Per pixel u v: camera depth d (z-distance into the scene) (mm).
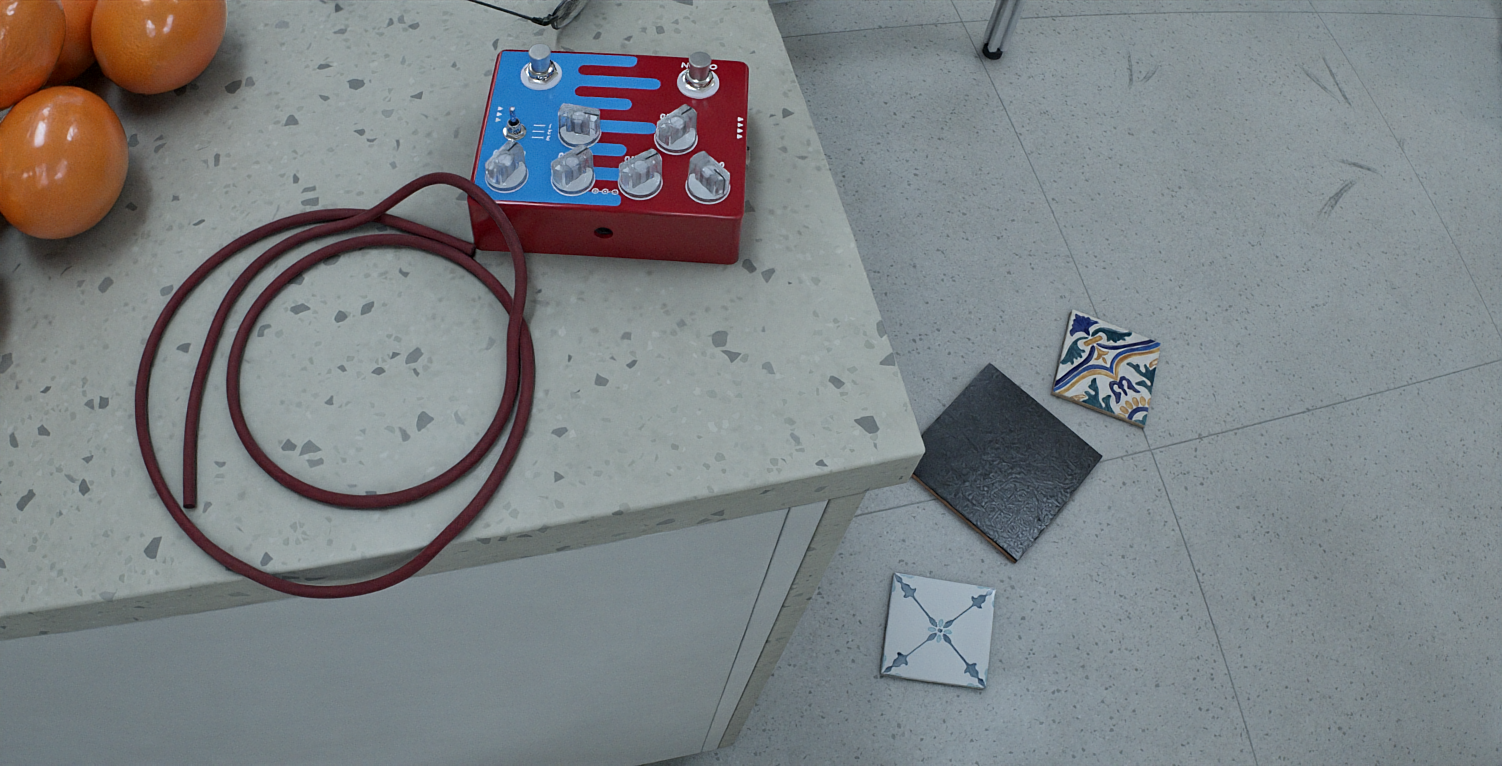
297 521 445
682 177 491
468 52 561
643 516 471
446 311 494
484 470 463
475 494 458
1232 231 1694
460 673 646
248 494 448
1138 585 1420
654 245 503
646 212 482
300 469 455
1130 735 1329
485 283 498
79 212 459
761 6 591
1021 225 1654
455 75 554
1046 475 1465
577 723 874
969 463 1463
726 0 591
